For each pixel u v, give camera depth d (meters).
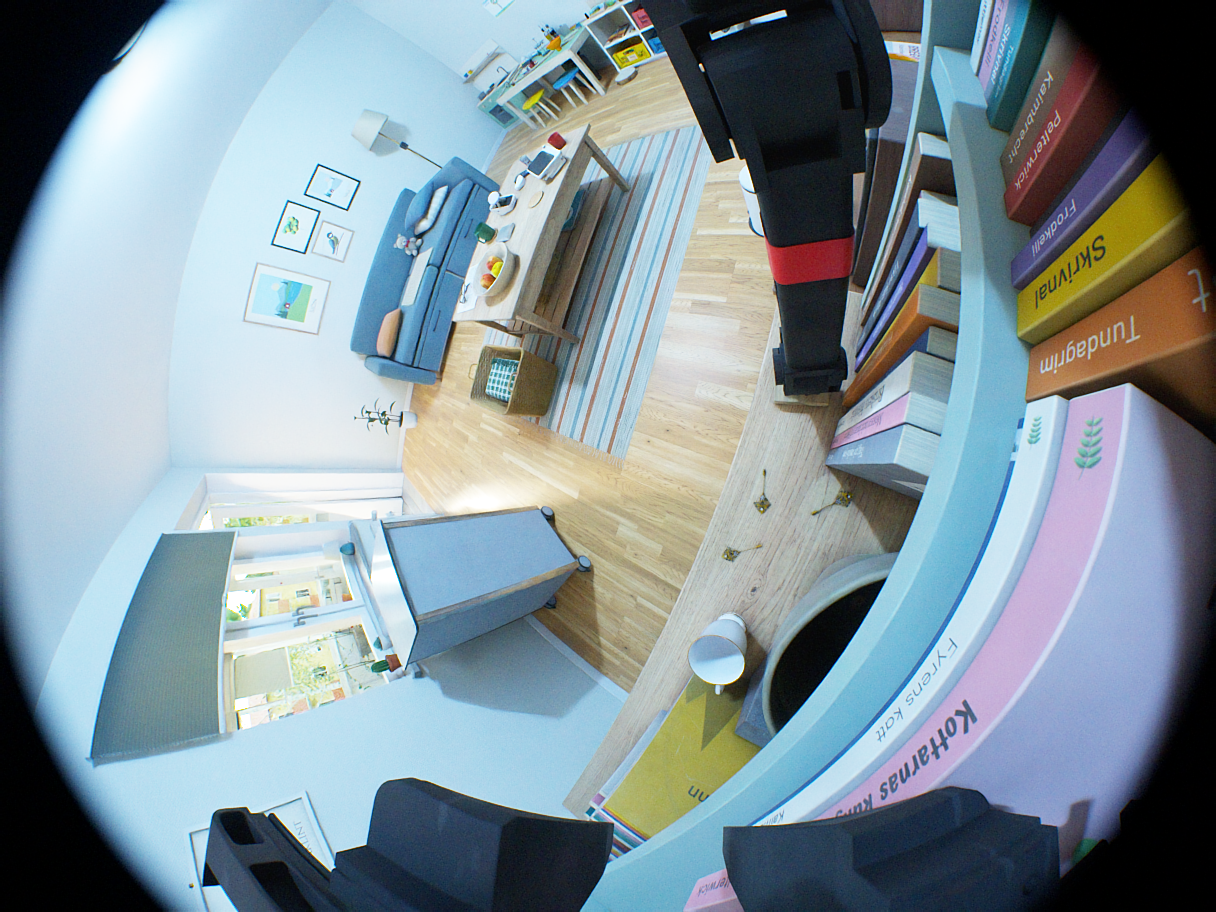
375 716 0.718
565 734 0.966
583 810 0.596
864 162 0.068
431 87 1.471
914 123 0.070
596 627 1.385
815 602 0.197
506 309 1.108
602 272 1.403
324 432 2.245
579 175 1.058
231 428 1.456
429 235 2.009
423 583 0.809
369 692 0.797
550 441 1.580
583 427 1.444
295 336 1.746
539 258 1.111
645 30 0.949
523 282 1.064
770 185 0.097
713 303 1.085
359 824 0.340
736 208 1.000
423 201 1.760
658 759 0.243
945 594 0.057
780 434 0.395
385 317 2.142
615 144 1.386
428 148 1.867
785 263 0.142
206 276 0.903
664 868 0.098
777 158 0.092
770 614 0.389
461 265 2.111
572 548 1.479
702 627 0.450
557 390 1.553
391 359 2.275
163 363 0.768
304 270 1.589
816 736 0.074
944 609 0.056
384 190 1.800
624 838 0.168
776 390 0.383
